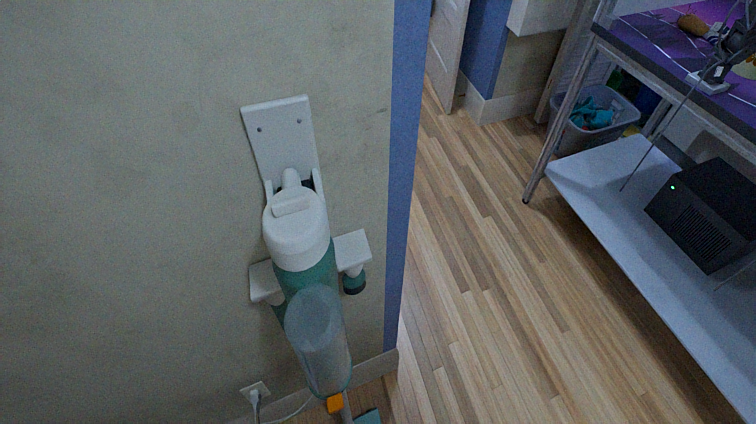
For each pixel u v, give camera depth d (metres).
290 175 0.426
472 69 2.347
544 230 1.847
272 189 0.497
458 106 2.539
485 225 1.853
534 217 1.901
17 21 0.300
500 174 2.105
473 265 1.694
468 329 1.492
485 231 1.828
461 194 1.988
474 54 2.287
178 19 0.344
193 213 0.507
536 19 1.832
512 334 1.486
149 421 0.876
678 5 1.432
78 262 0.484
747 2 0.894
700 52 1.168
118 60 0.347
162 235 0.511
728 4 1.462
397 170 0.622
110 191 0.434
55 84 0.340
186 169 0.456
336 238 0.674
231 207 0.527
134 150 0.412
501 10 1.929
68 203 0.423
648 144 1.960
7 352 0.540
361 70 0.462
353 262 0.643
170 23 0.344
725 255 1.347
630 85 2.804
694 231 1.439
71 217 0.436
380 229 0.723
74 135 0.376
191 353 0.748
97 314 0.563
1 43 0.305
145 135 0.406
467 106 2.488
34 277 0.472
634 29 1.264
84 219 0.445
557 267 1.706
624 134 2.394
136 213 0.469
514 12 1.852
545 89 2.282
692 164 2.088
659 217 1.573
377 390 1.328
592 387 1.365
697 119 1.034
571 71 2.185
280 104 0.436
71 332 0.567
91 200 0.432
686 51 1.169
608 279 1.674
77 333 0.573
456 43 2.121
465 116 2.464
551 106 2.120
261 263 0.633
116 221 0.465
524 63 2.191
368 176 0.603
